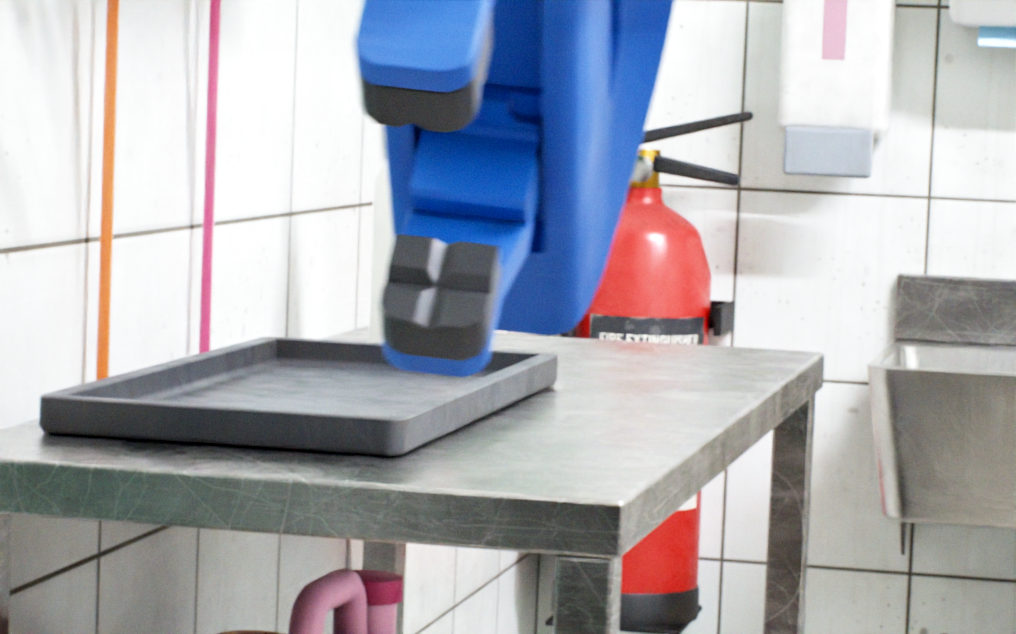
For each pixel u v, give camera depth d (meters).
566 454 1.676
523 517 1.511
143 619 1.971
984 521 2.835
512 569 3.130
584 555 1.507
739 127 3.182
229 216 2.104
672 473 1.650
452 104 0.440
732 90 3.180
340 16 2.358
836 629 3.198
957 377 2.812
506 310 0.563
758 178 3.181
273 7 2.180
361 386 1.956
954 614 3.171
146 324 1.943
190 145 2.011
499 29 0.508
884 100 3.070
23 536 1.750
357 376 2.019
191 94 2.007
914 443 2.834
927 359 3.067
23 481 1.566
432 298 0.493
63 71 1.771
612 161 0.579
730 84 3.180
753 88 3.176
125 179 1.888
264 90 2.169
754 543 3.210
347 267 2.421
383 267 2.169
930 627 3.177
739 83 3.178
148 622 1.981
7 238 1.699
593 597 1.512
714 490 3.215
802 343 3.184
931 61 3.134
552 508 1.508
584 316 3.083
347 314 2.429
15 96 1.699
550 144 0.520
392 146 0.528
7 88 1.686
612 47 0.578
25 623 1.761
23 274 1.726
